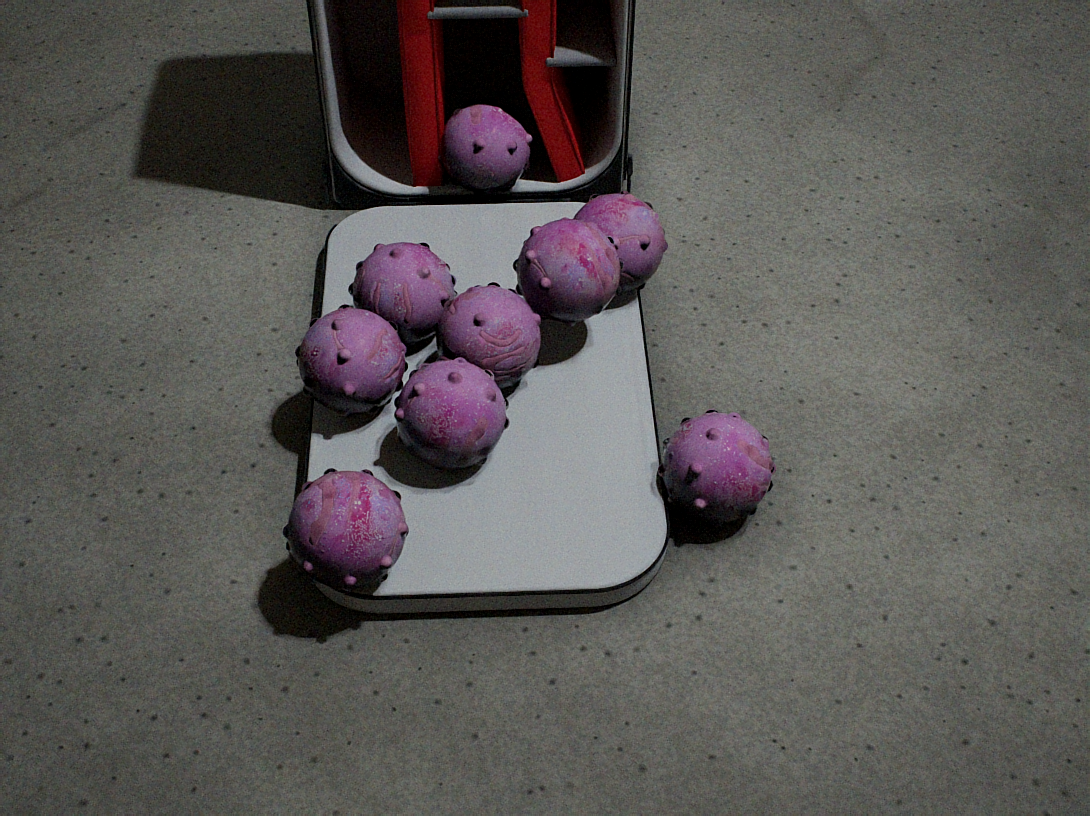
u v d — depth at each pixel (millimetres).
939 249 1160
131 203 1195
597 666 896
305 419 1033
